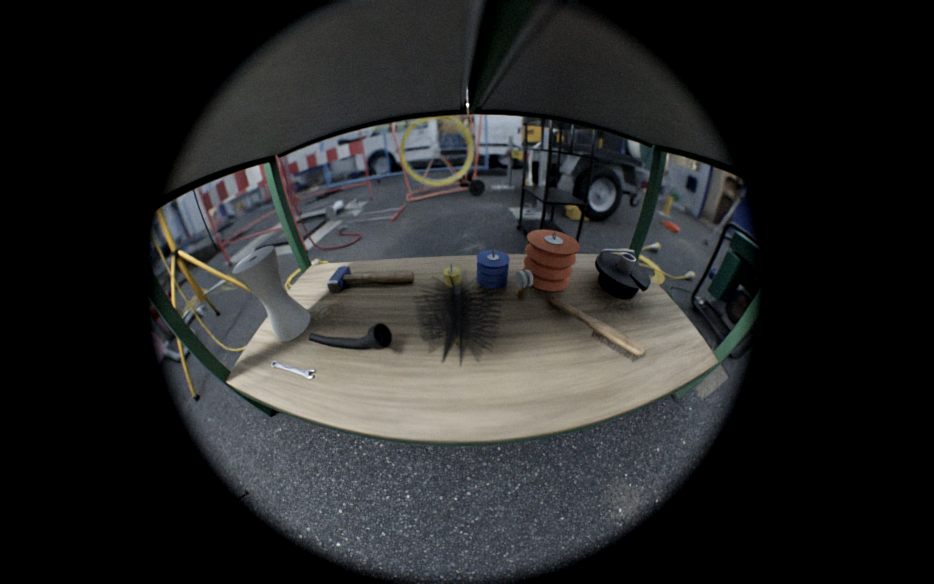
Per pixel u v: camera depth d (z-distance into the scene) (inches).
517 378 13.29
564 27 2.35
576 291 20.34
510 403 11.83
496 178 134.16
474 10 2.39
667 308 16.32
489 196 88.45
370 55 4.18
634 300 18.18
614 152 47.80
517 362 14.36
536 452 14.55
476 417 11.27
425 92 10.10
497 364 14.40
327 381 13.23
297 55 2.56
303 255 26.77
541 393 12.10
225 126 4.01
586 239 50.15
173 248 12.97
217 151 5.87
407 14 2.29
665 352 12.19
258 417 15.46
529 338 16.07
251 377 12.30
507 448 15.34
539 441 15.41
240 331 27.34
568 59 4.25
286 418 16.47
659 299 17.69
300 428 15.90
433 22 2.81
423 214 70.71
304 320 17.69
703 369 9.22
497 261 20.10
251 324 29.11
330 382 13.19
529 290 21.03
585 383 12.07
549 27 2.56
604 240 49.76
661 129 8.43
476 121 158.69
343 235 61.34
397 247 50.26
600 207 60.28
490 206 74.97
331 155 84.44
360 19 2.06
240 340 25.51
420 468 14.13
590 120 14.60
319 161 85.56
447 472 13.83
